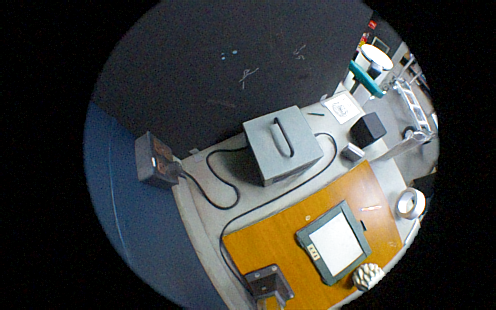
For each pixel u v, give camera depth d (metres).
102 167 0.143
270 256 0.337
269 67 0.295
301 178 0.438
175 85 0.228
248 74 0.289
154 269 0.147
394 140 1.403
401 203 0.370
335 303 0.260
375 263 0.298
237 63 0.252
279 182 0.435
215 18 0.157
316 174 0.435
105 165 0.151
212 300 0.213
